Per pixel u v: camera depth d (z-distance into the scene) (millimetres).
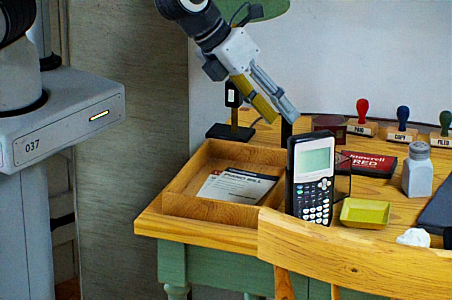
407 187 2373
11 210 2457
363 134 2615
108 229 3047
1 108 2361
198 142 2862
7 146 2295
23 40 2387
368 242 1856
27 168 2441
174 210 2310
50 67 2563
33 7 2365
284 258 1941
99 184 3004
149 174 2941
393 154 2543
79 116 2420
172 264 2349
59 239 3431
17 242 2489
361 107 2594
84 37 2856
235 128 2605
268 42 2700
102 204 3024
